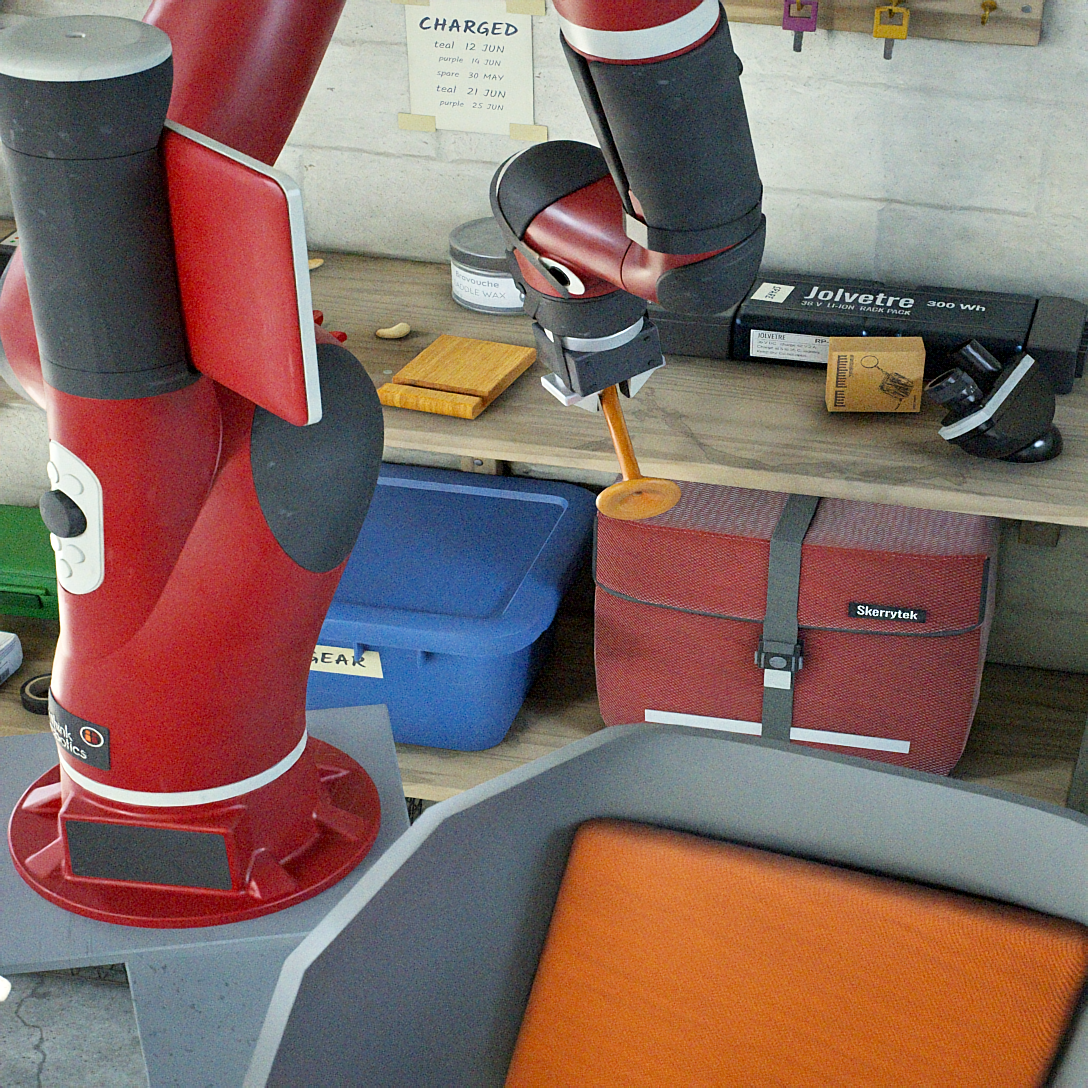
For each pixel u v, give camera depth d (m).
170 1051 1.545
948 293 2.073
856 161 2.076
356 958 0.702
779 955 0.721
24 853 1.445
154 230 1.184
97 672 1.340
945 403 1.881
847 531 2.061
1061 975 0.707
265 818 1.417
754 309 2.039
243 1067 1.567
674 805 0.723
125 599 1.306
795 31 1.971
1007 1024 0.717
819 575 2.061
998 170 2.053
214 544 1.297
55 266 1.187
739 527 2.062
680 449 1.924
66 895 1.412
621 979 0.735
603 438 1.938
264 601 1.312
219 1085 1.574
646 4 1.360
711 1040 0.738
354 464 1.313
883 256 2.130
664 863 0.716
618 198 1.645
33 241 1.185
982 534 2.055
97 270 1.185
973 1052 0.723
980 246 2.104
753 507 2.092
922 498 1.878
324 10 1.412
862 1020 0.725
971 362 1.919
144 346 1.219
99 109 1.130
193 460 1.275
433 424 1.954
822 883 0.711
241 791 1.395
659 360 1.851
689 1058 0.742
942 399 1.878
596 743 0.702
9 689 2.327
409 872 0.692
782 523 2.068
